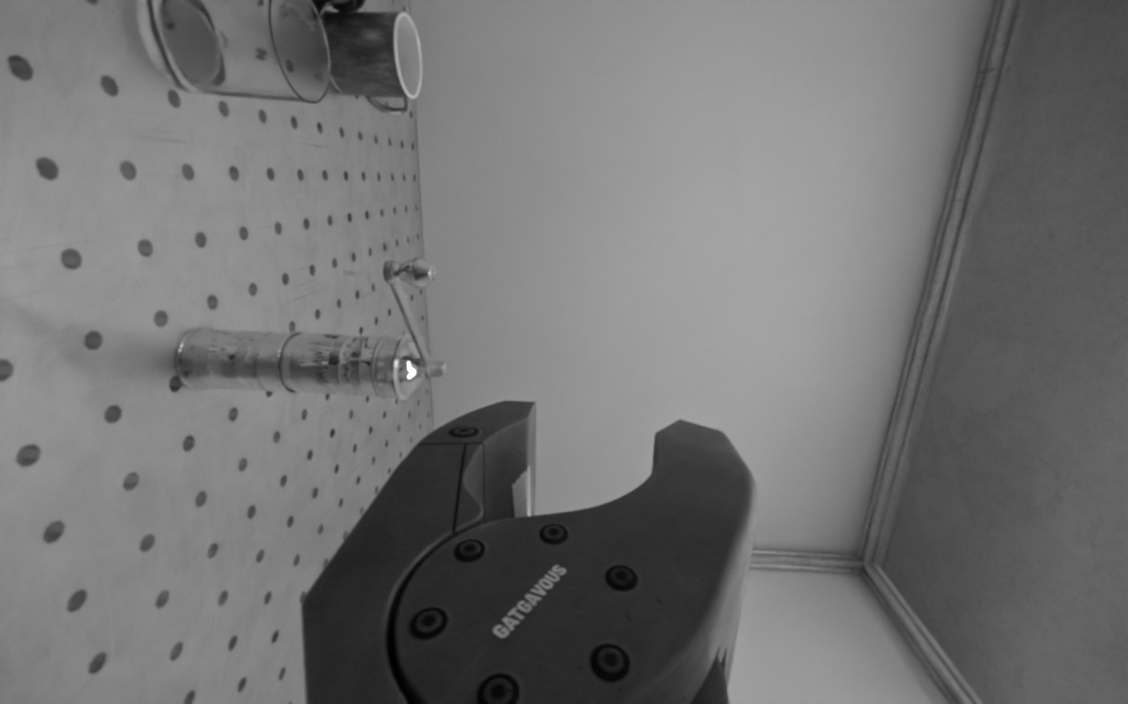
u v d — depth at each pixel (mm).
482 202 909
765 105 840
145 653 361
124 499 339
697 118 851
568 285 947
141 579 355
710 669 83
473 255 939
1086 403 1279
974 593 1609
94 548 319
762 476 1051
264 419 486
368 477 735
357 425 691
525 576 85
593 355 987
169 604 381
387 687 65
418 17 824
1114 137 1237
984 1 782
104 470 324
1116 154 1231
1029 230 1464
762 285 931
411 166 859
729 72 828
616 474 1065
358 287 677
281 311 506
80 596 315
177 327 377
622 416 1024
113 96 319
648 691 66
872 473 1037
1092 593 1244
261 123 463
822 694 820
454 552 89
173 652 394
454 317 977
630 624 76
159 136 354
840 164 862
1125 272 1199
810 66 820
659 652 72
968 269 1691
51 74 282
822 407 998
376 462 762
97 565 322
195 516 403
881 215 884
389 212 772
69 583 304
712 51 820
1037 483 1405
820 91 830
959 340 1718
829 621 959
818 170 867
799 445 1025
